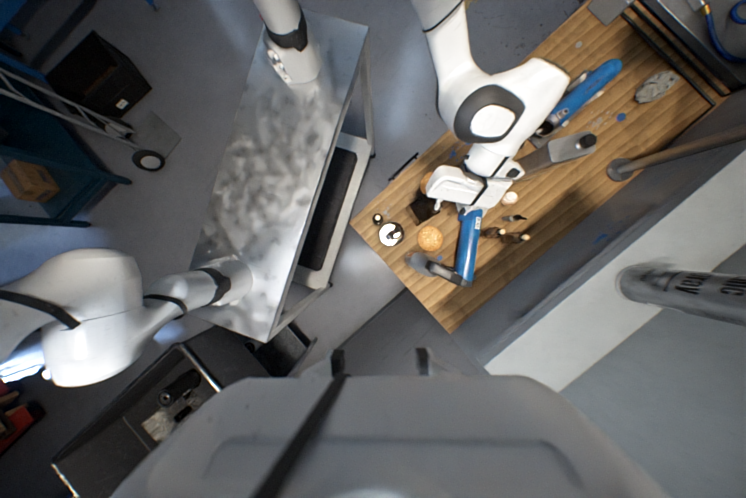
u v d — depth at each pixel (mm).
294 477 69
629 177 618
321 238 1282
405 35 1543
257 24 1618
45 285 278
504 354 337
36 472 1810
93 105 1547
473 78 314
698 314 247
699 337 269
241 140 674
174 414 1039
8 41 1726
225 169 679
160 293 438
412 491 53
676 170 526
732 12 595
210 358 850
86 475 871
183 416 984
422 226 669
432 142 1540
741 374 225
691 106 611
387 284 1578
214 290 537
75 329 304
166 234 1695
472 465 69
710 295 231
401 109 1552
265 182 671
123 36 1696
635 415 256
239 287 630
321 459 74
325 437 80
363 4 1560
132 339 356
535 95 293
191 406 981
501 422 82
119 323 340
